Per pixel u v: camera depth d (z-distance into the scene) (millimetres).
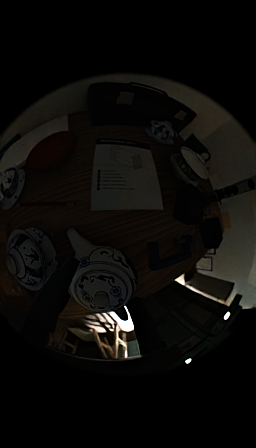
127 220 180
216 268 811
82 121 177
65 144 142
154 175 203
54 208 151
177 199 205
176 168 216
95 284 78
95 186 170
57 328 565
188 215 165
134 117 176
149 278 180
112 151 185
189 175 179
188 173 176
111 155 184
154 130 185
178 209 190
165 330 301
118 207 177
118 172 183
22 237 84
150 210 193
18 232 86
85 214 164
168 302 530
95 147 178
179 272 199
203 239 223
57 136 117
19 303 81
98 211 170
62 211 154
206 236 209
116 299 81
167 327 320
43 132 125
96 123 173
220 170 511
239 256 472
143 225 187
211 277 819
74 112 176
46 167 107
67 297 118
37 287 84
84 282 78
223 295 432
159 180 207
